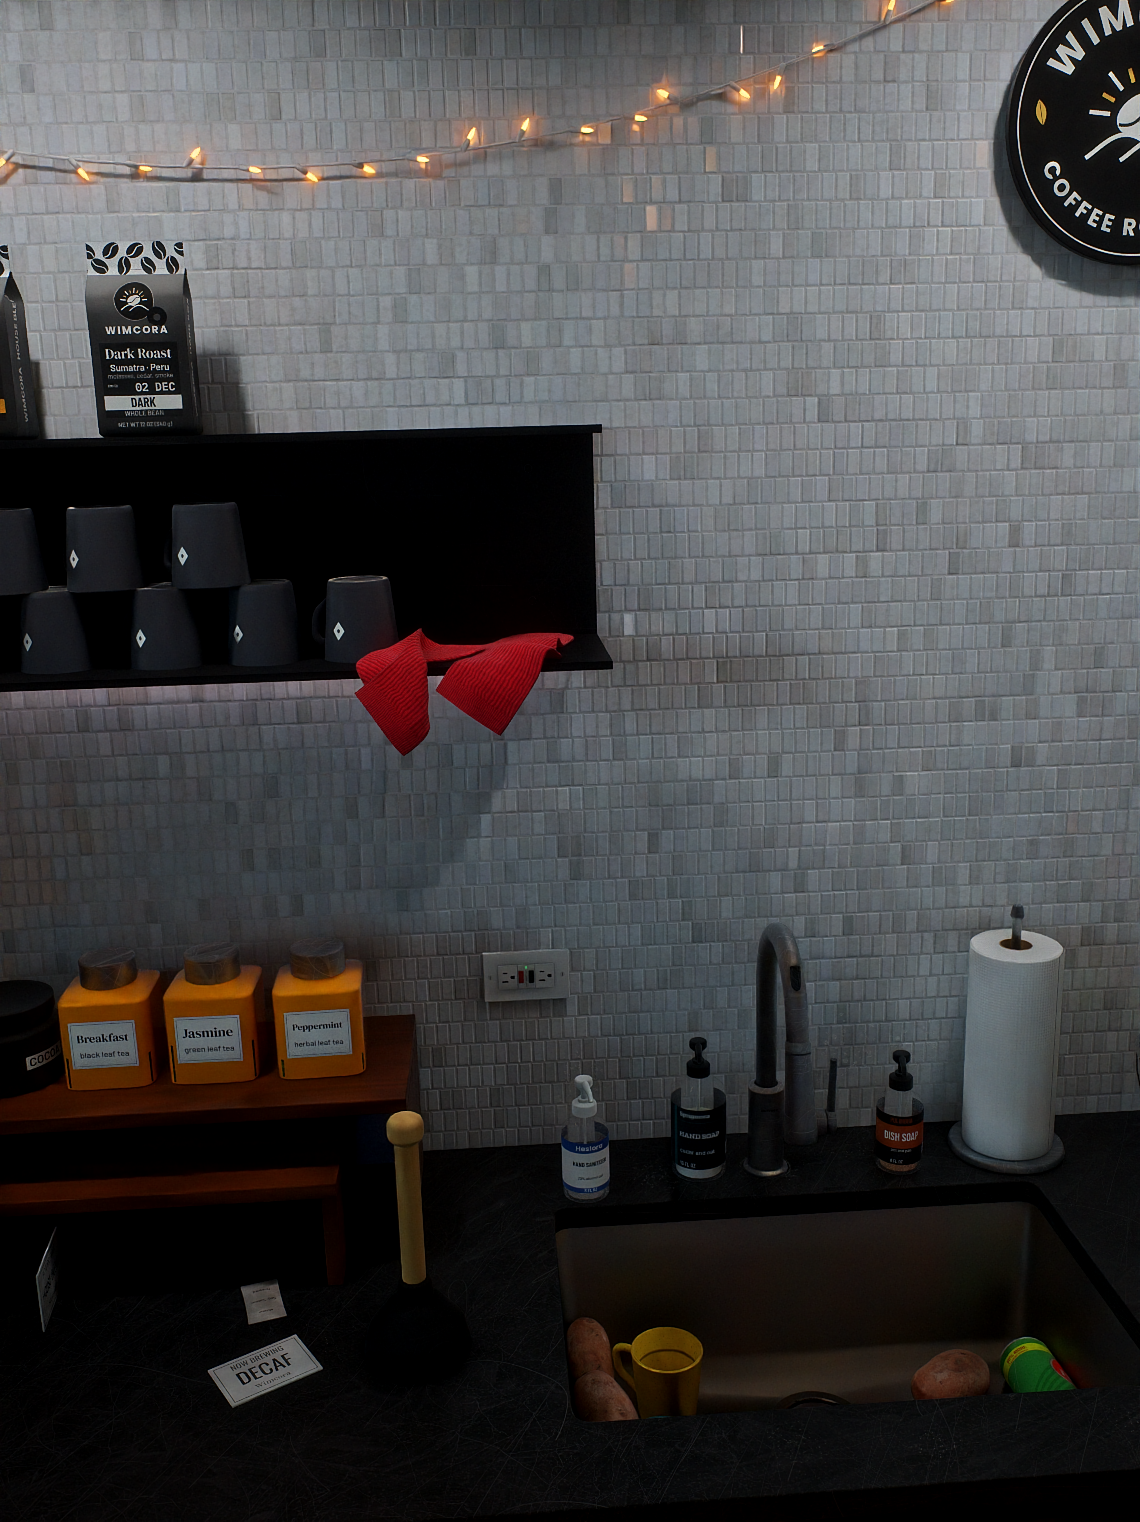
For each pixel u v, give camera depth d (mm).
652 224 1646
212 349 1647
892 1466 1312
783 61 1614
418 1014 1863
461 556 1718
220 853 1793
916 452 1730
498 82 1599
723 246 1658
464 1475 1315
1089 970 1913
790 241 1661
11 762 1747
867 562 1759
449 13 1579
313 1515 1272
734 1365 1808
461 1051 1880
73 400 1650
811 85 1622
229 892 1806
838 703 1800
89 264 1543
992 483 1745
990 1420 1369
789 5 1600
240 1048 1641
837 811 1834
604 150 1624
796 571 1755
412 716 1519
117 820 1774
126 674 1541
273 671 1535
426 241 1634
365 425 1679
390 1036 1768
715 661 1776
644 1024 1888
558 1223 1758
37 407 1650
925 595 1774
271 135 1597
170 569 1610
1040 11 1619
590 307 1664
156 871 1793
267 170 1605
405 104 1598
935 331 1697
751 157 1636
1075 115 1622
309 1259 1666
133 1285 1624
